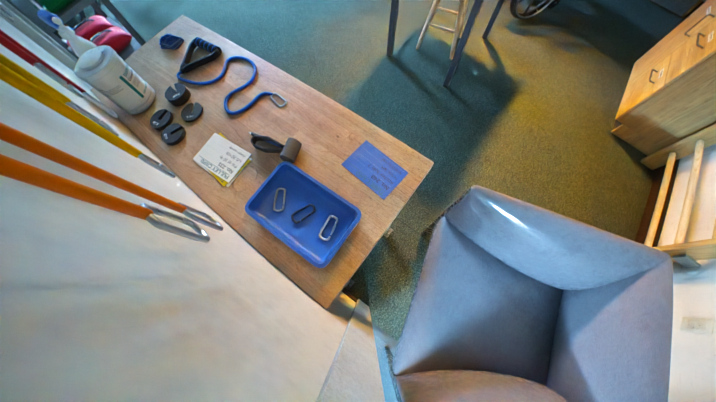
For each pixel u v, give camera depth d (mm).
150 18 2085
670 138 1351
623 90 1705
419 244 1379
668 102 1230
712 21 1056
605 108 1651
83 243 152
